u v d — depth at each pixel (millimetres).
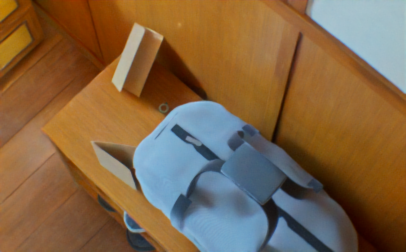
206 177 1316
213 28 1335
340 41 1019
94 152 1588
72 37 2147
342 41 1019
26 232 1978
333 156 1354
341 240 1283
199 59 1511
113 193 1550
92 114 1624
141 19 1598
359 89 1085
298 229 1277
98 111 1627
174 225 1409
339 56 1035
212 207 1310
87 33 2030
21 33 2006
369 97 1080
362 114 1138
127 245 1966
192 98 1640
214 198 1307
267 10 1122
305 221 1288
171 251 1500
